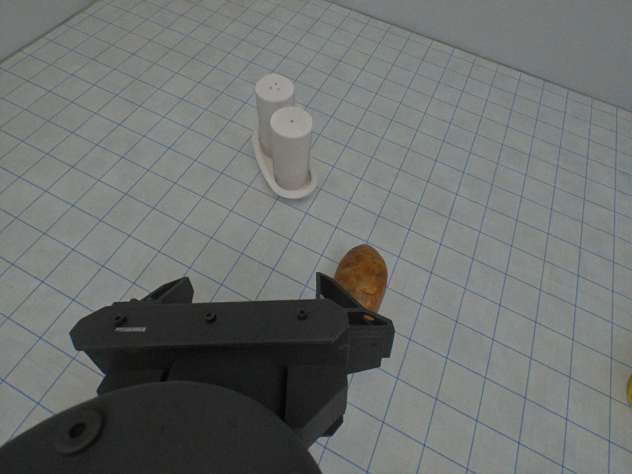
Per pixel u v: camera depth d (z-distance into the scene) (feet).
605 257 1.221
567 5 1.409
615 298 1.145
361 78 1.583
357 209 1.231
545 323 1.082
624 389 1.004
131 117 1.351
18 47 1.475
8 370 0.895
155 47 1.567
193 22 1.681
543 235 1.244
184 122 1.362
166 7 1.722
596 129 1.550
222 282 1.058
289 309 0.390
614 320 1.107
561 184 1.371
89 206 1.146
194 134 1.336
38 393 0.876
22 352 0.918
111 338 0.363
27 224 1.096
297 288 1.069
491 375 0.991
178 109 1.393
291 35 1.697
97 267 1.048
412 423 0.914
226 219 1.166
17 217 1.105
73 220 1.116
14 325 0.949
